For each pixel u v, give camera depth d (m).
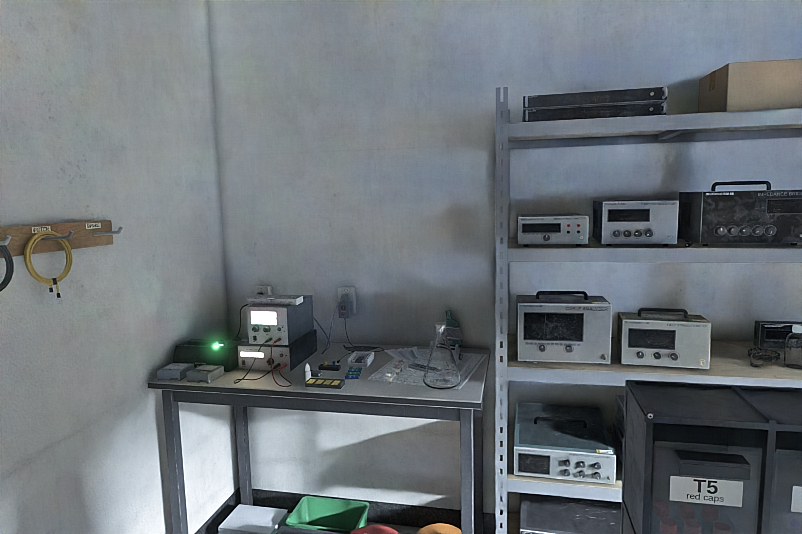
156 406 2.012
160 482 2.037
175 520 2.023
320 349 2.300
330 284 2.374
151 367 1.983
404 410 1.778
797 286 1.978
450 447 2.351
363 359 2.068
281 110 2.320
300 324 2.090
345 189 2.303
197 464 2.273
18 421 1.454
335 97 2.261
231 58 2.338
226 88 2.361
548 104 1.707
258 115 2.345
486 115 2.138
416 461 2.394
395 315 2.328
